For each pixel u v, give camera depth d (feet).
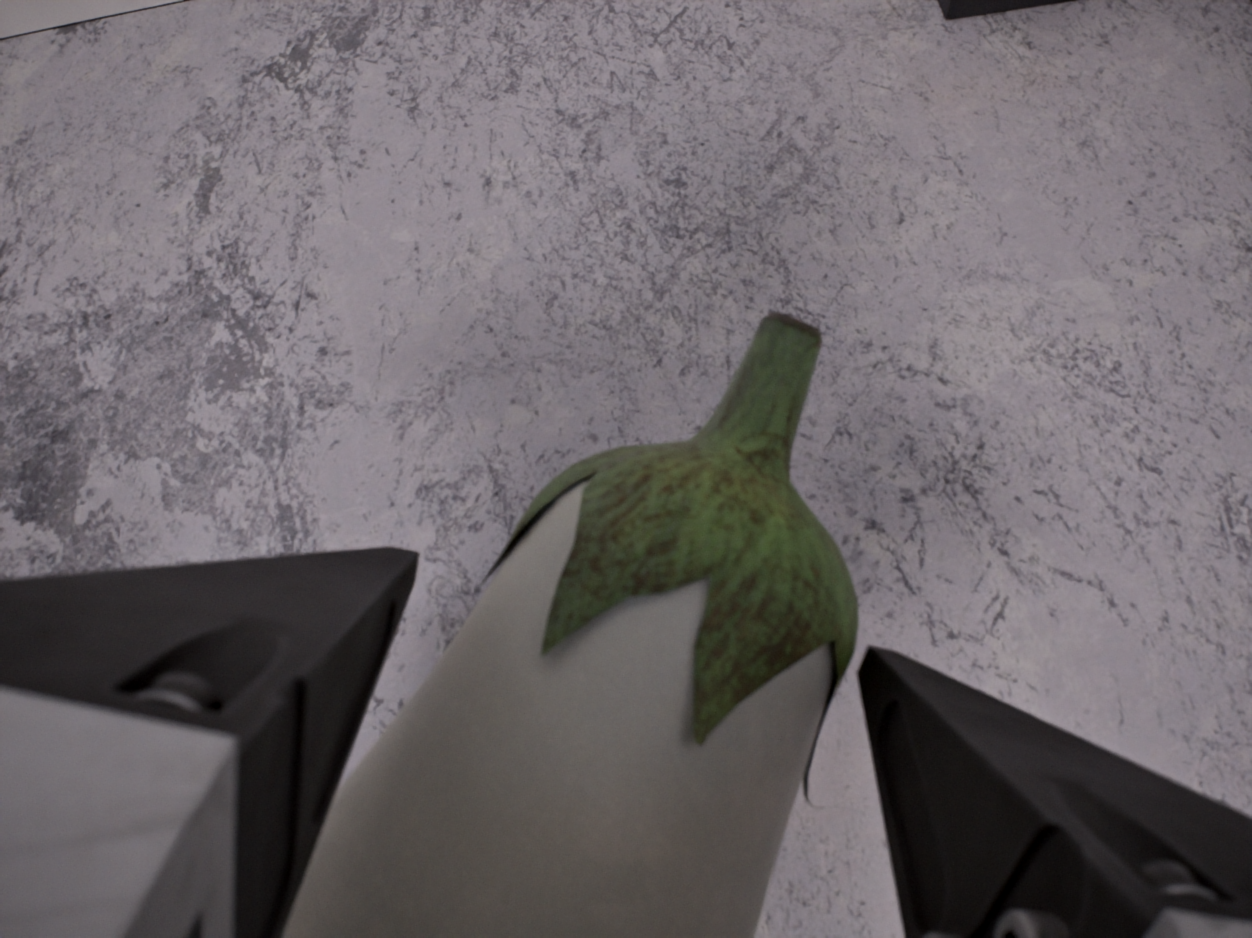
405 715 0.387
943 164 1.186
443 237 1.197
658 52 1.305
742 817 0.353
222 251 1.217
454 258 1.182
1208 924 0.197
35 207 1.278
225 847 0.192
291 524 1.046
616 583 0.354
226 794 0.185
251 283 1.191
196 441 1.100
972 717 0.334
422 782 0.347
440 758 0.350
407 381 1.112
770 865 0.379
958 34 1.278
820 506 1.007
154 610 0.256
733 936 0.352
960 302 1.099
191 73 1.364
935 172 1.181
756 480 0.396
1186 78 1.217
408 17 1.375
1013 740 0.316
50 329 1.187
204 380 1.135
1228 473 0.986
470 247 1.187
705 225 1.173
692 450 0.409
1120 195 1.146
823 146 1.212
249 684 0.241
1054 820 0.250
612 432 1.063
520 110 1.279
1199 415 1.017
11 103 1.371
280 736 0.231
